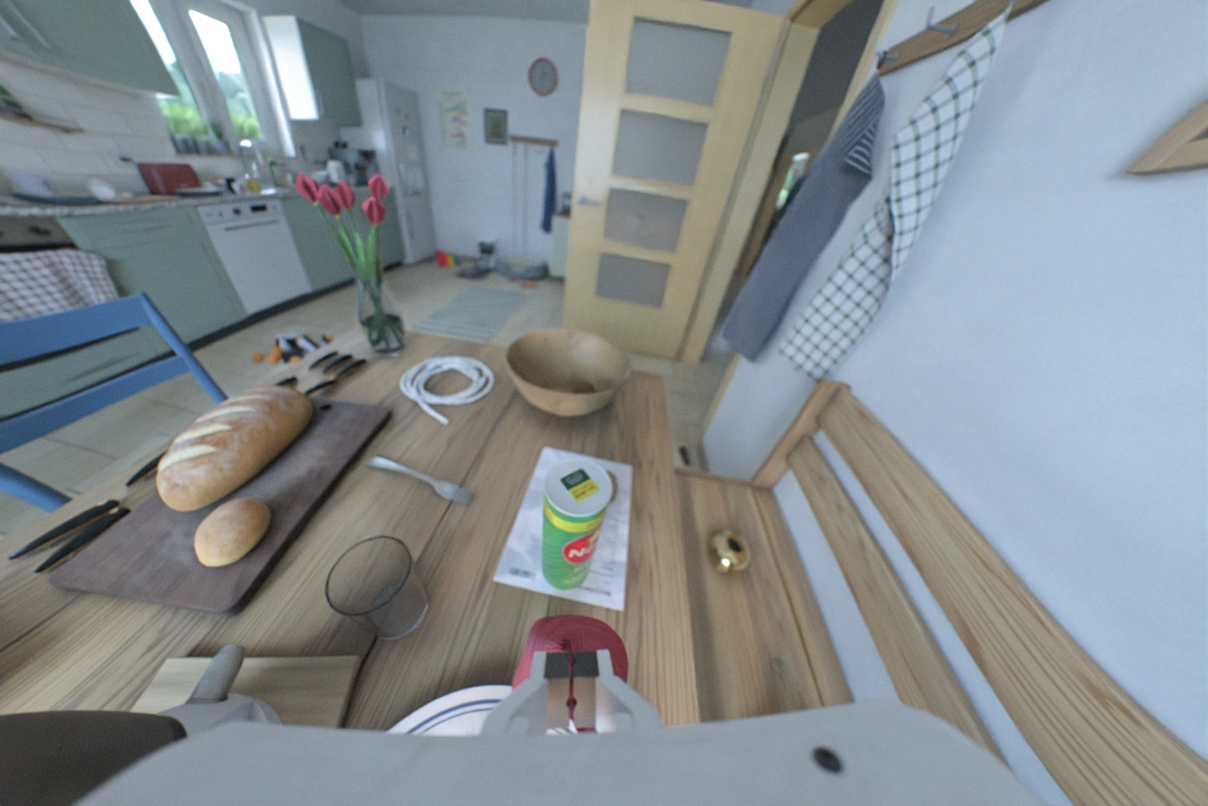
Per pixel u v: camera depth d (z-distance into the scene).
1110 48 0.321
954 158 0.503
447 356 0.756
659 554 0.419
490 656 0.303
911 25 0.613
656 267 2.116
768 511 0.854
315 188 0.502
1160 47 0.291
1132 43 0.308
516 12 2.538
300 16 2.216
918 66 0.590
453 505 0.436
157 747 0.146
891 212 0.576
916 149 0.483
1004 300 0.409
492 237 3.992
